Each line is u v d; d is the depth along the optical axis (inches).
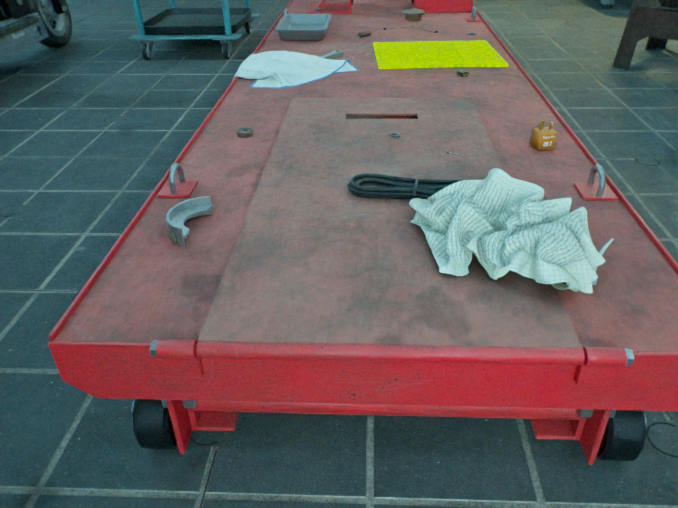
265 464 23.74
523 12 103.71
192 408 23.53
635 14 69.01
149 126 57.41
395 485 22.82
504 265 22.25
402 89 44.28
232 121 38.87
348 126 36.51
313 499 22.41
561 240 21.16
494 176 25.73
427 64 49.57
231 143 35.56
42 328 31.31
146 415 22.72
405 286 21.97
